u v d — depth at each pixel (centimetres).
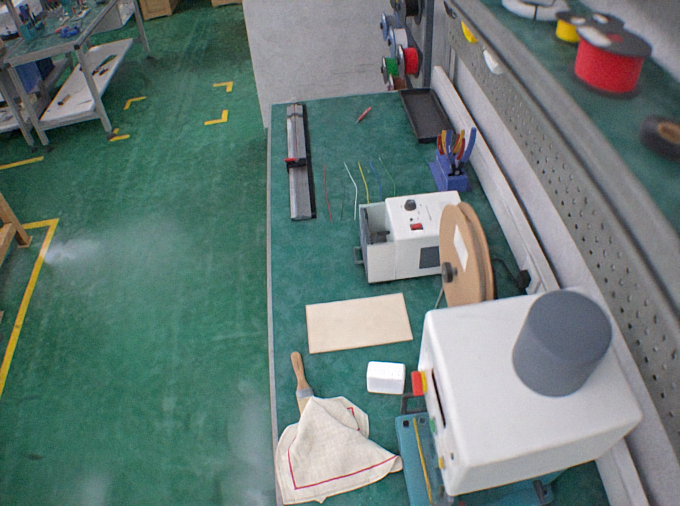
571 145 53.3
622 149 46.5
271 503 156.3
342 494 89.3
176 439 172.7
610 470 83.1
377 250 116.0
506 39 66.4
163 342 203.8
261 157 292.9
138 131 322.5
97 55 372.0
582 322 53.7
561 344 51.9
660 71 60.0
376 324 117.0
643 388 86.1
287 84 269.5
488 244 134.3
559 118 55.2
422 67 196.8
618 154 45.9
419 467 89.5
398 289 124.6
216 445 171.6
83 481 157.6
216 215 258.8
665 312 38.8
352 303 121.5
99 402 182.3
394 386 101.6
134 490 157.0
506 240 135.1
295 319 119.1
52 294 222.6
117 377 191.0
